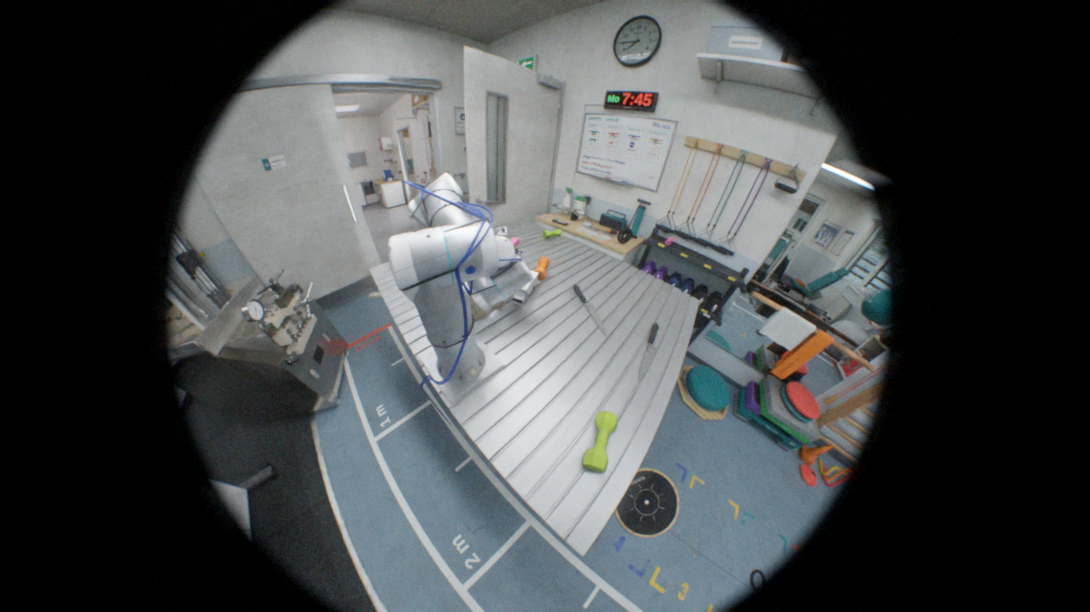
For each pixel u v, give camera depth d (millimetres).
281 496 641
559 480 397
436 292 363
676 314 891
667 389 587
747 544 600
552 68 1314
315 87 859
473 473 1000
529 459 441
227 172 712
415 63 1254
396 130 3946
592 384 613
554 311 848
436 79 1469
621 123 1252
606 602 525
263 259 1170
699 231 1268
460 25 1133
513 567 655
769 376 1144
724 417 1261
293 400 900
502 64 964
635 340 749
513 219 1884
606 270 1152
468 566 640
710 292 1386
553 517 336
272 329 665
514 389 574
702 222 1224
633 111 1155
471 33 1276
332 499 729
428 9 869
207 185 639
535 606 523
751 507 749
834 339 713
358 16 736
